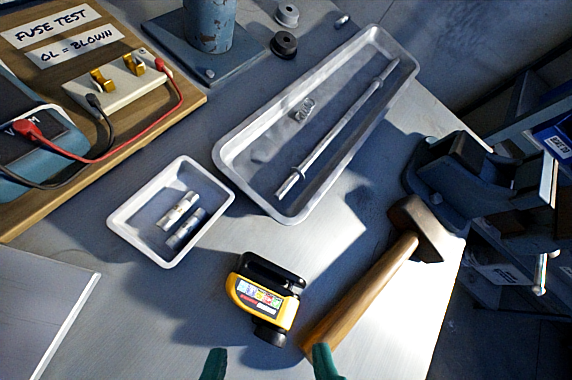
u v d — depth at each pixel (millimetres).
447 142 428
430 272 384
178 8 380
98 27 317
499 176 400
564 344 1642
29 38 283
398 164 442
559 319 1155
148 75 305
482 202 386
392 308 340
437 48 1055
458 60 1042
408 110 507
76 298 219
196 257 278
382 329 325
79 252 244
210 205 301
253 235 309
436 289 377
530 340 1578
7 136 210
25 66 272
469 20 936
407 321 342
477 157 384
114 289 243
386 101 464
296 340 284
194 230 285
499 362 1438
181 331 250
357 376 294
